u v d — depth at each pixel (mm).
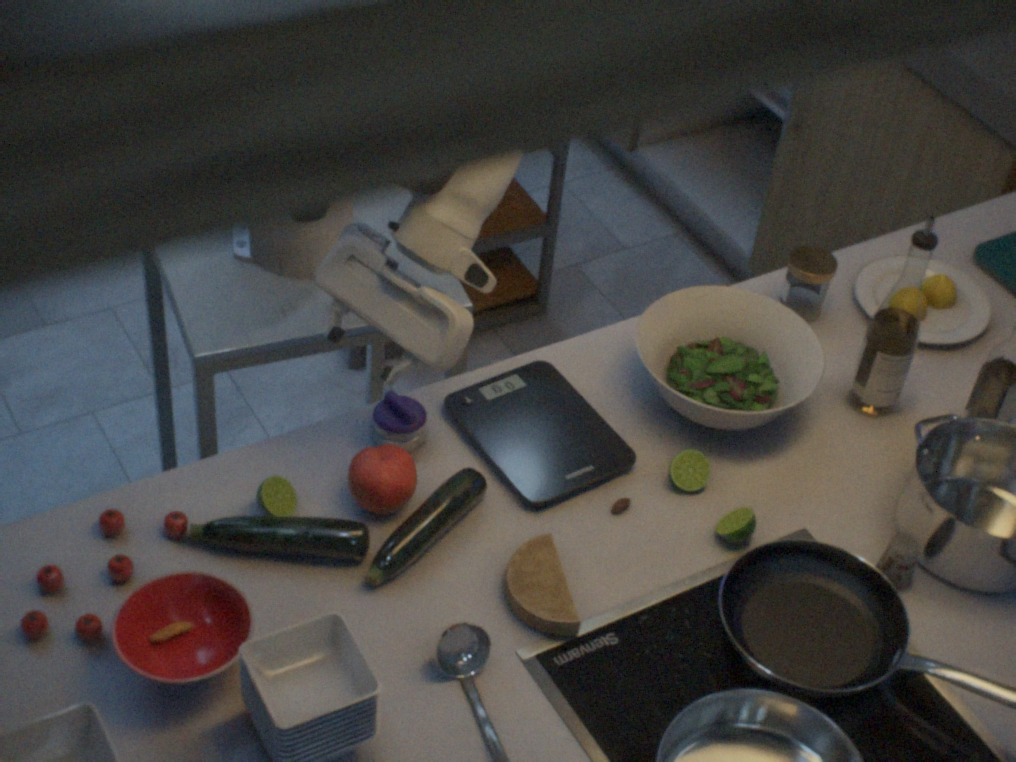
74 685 1663
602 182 4020
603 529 1897
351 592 1790
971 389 2151
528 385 2047
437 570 1826
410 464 1857
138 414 3256
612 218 3911
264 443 1950
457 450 1973
